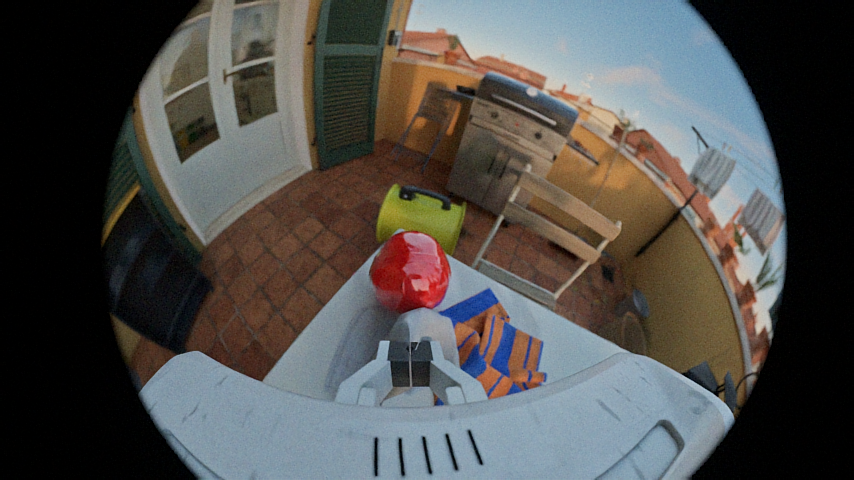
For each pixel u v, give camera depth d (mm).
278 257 961
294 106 1124
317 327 220
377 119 1969
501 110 1020
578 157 1448
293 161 1498
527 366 248
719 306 365
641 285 1336
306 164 1545
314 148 1445
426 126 1952
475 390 57
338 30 753
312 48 783
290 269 943
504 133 1085
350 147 1668
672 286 924
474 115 1115
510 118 1029
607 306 1330
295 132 1326
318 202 1327
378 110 1887
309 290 909
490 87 961
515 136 1091
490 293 322
